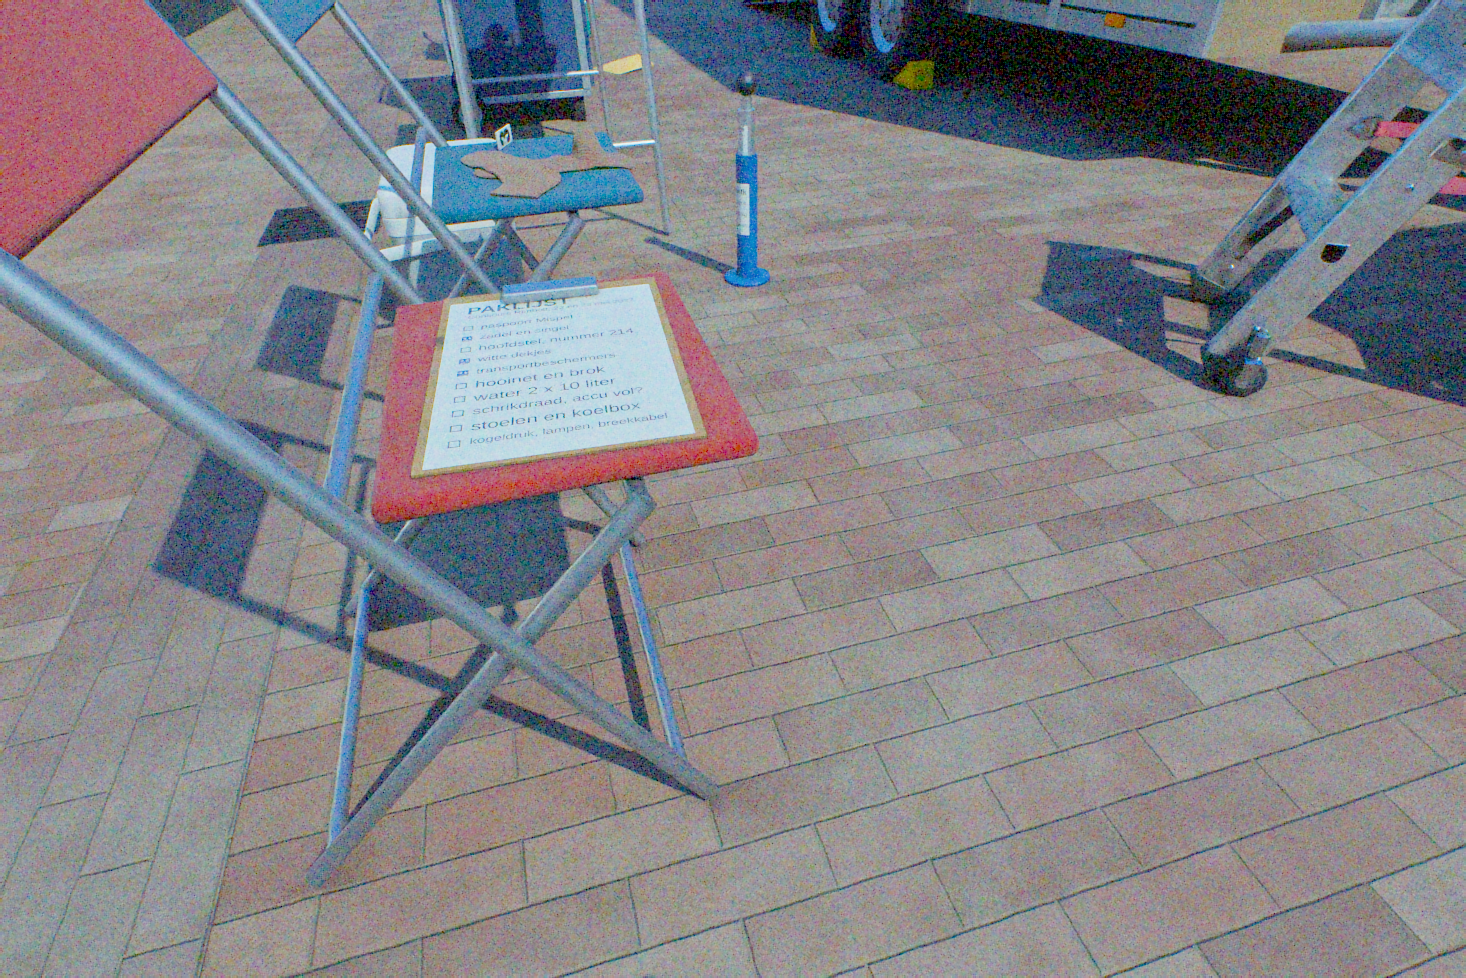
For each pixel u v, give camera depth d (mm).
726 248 2096
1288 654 979
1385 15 2129
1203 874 768
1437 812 813
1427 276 1855
